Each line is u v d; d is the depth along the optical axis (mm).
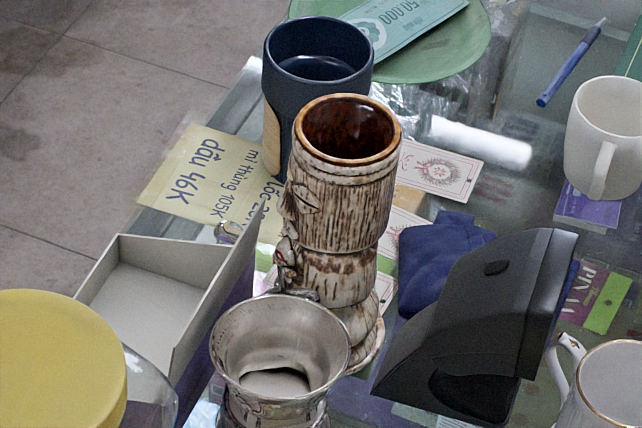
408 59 1313
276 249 1022
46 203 2433
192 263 1107
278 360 1026
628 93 1210
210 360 1052
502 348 974
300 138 938
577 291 1484
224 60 2699
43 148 2517
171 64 2682
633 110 1219
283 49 1168
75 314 816
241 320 1002
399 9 1325
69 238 2385
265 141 1187
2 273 2326
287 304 1008
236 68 2686
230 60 2700
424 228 1156
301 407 974
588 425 970
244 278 1069
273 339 1021
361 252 1002
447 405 1053
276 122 1155
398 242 1169
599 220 1541
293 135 944
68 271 2338
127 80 2646
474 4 1350
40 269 2337
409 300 1107
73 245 2375
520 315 947
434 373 1038
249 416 996
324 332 1003
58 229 2396
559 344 1003
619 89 1211
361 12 1326
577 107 1173
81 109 2588
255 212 1015
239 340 1008
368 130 979
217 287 988
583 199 1560
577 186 1213
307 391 1027
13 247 2364
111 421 781
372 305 1054
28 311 816
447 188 1213
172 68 2675
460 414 1053
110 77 2648
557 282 953
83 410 774
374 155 933
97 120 2572
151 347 1082
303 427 1004
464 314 970
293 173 963
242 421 1003
